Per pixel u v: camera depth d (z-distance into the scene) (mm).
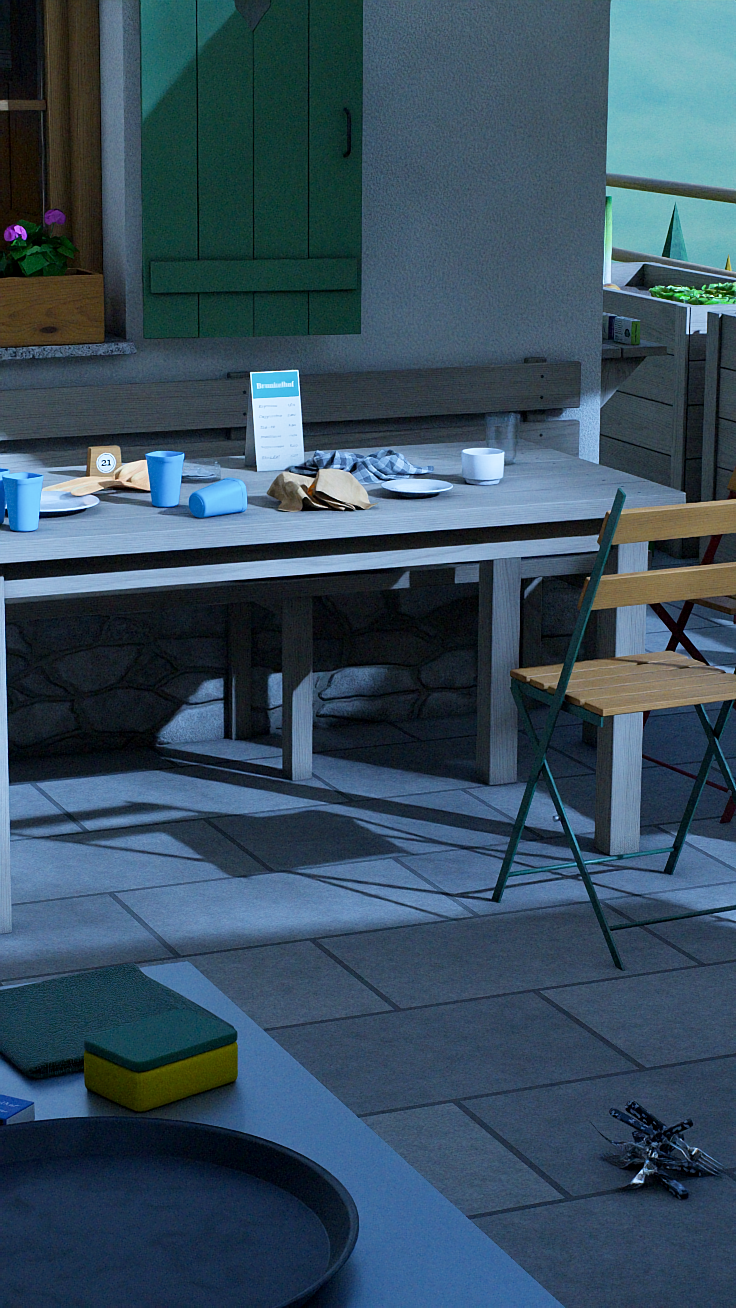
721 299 8640
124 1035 2096
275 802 6027
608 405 9011
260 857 5643
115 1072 2062
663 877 5532
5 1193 1905
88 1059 2085
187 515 5217
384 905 5352
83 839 5755
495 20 6430
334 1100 2079
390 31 6334
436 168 6451
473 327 6575
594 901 5065
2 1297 1754
